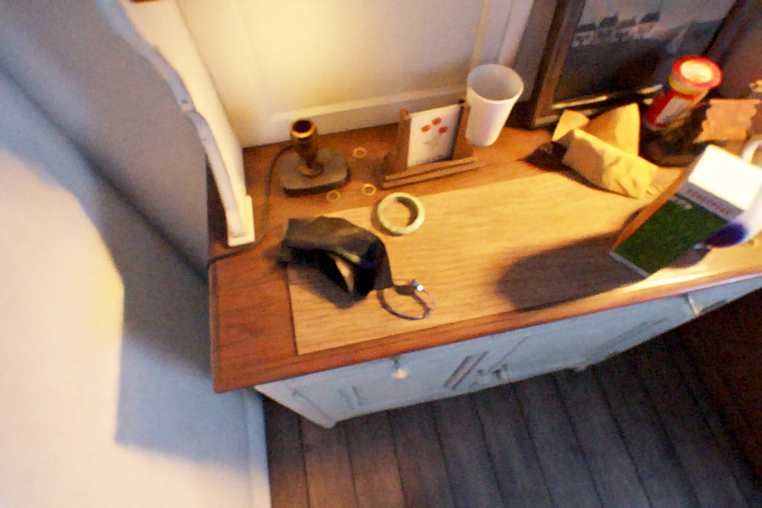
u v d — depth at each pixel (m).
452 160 0.699
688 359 1.566
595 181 0.682
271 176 0.711
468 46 0.656
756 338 1.305
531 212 0.672
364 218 0.669
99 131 0.692
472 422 1.474
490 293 0.611
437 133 0.644
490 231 0.657
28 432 0.500
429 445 1.442
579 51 0.662
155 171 0.799
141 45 0.398
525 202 0.680
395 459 1.424
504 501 1.368
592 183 0.696
